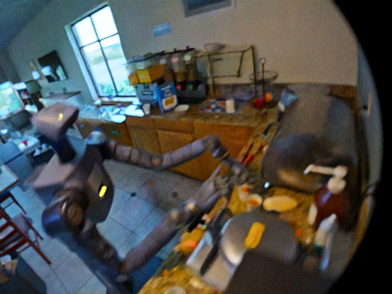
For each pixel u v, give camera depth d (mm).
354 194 763
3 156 3038
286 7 1421
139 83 2417
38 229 2457
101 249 660
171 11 2075
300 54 1542
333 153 670
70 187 656
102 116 3259
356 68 1294
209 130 1826
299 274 264
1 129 6453
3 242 1618
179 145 2202
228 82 2112
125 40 2715
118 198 2577
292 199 828
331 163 692
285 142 772
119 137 3151
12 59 6168
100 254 656
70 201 614
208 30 1945
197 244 823
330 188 627
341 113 790
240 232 583
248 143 1312
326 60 1431
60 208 575
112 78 3560
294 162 787
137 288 1323
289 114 923
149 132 2427
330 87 1109
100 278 1097
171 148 2320
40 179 686
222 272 663
